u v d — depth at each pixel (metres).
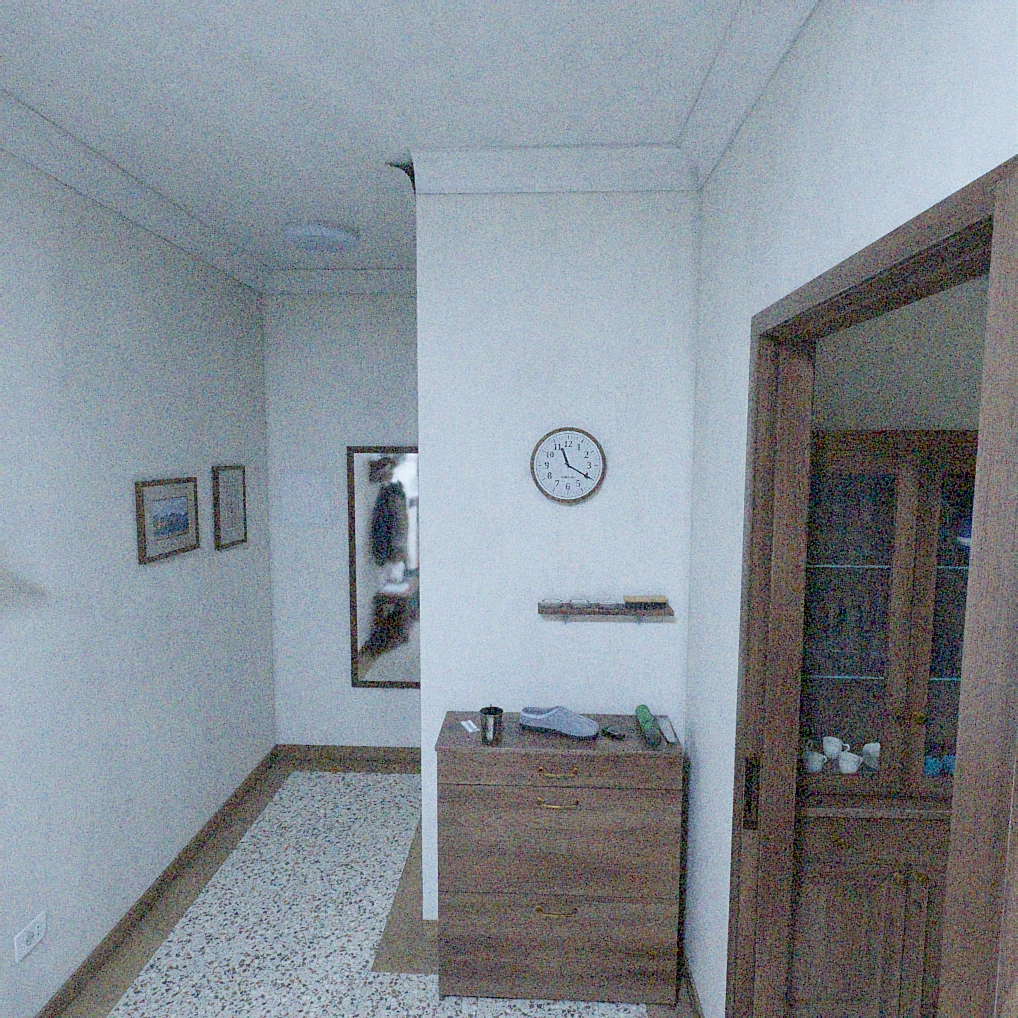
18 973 1.988
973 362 2.205
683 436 2.271
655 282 2.226
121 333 2.455
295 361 3.722
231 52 1.610
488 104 1.850
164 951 2.431
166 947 2.450
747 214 1.697
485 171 2.192
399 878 2.847
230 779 3.360
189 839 2.966
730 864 1.771
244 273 3.436
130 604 2.522
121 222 2.450
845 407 2.238
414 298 3.660
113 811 2.430
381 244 3.133
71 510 2.199
